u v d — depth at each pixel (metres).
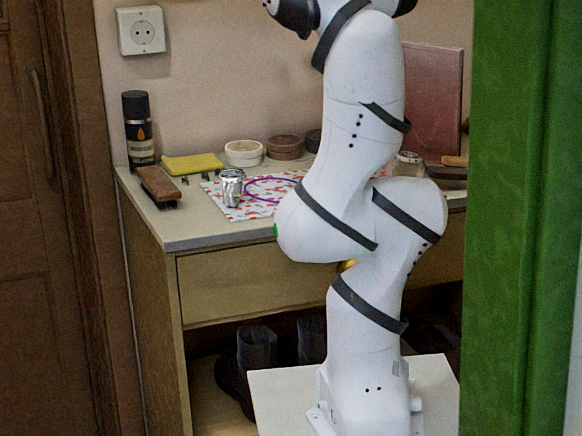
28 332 2.730
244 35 2.391
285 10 1.550
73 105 2.303
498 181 1.139
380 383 1.796
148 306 2.391
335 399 1.801
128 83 2.334
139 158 2.342
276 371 2.009
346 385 1.795
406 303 2.883
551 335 1.175
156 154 2.430
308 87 2.506
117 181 2.414
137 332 2.582
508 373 1.208
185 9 2.313
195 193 2.293
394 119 1.593
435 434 1.863
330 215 1.650
